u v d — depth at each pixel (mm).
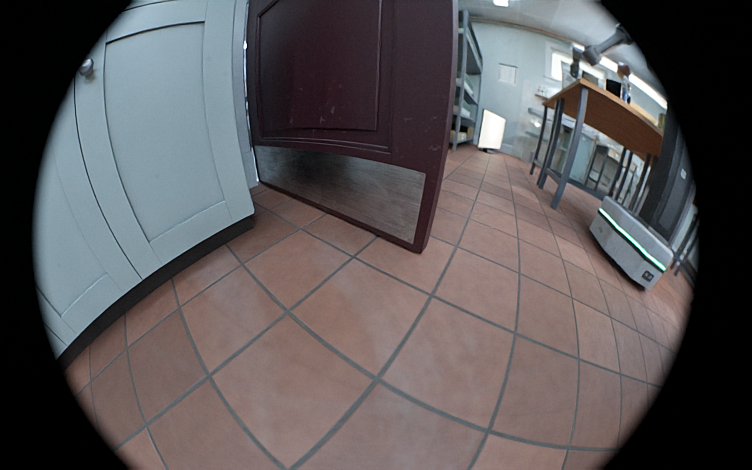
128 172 176
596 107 466
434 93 277
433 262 473
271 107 581
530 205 840
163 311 282
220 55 218
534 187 1171
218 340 269
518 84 2004
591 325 249
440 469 120
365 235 560
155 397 127
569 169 677
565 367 197
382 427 186
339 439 168
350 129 441
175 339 240
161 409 115
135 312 247
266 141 692
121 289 196
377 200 488
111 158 128
